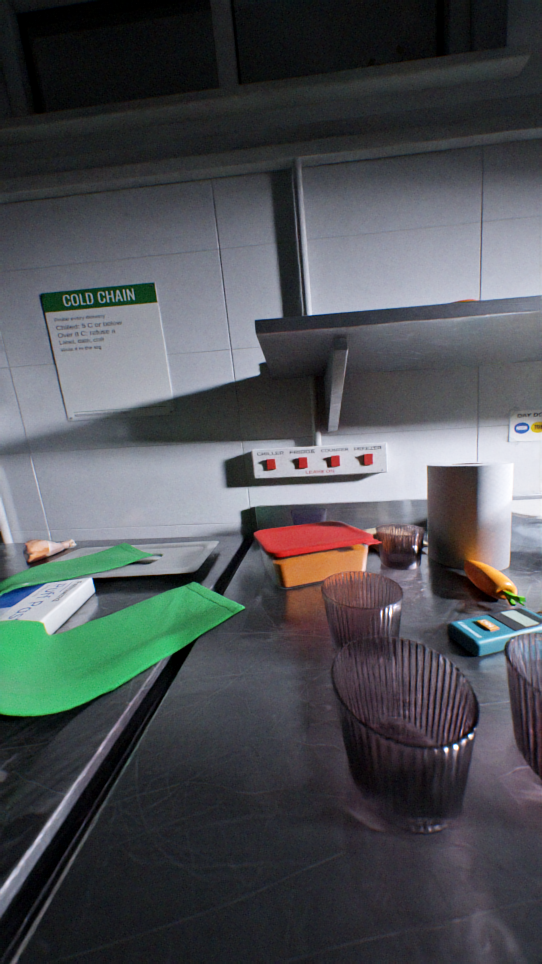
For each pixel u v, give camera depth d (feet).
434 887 0.407
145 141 2.047
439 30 2.245
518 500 2.103
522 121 1.828
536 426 2.206
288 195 2.041
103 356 2.299
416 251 2.055
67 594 1.236
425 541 1.963
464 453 2.278
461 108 1.896
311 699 0.733
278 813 0.501
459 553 1.471
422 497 2.359
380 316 1.370
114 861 0.451
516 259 2.027
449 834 0.462
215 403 2.325
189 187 2.068
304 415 2.300
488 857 0.434
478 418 2.226
